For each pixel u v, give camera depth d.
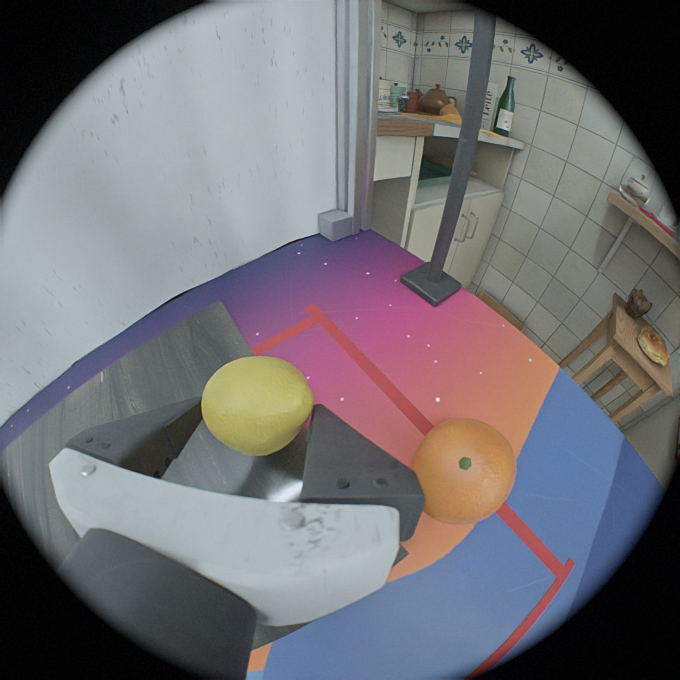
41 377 0.207
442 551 0.141
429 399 0.221
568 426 0.190
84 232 0.176
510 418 0.204
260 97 0.202
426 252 0.768
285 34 0.150
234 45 0.136
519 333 0.267
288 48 0.166
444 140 0.872
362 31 0.153
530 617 0.087
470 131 0.156
